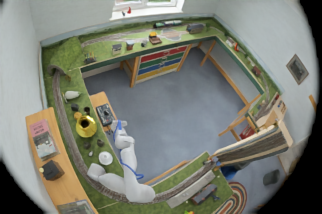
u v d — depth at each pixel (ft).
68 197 1.501
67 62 5.022
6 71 1.624
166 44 6.990
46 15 4.371
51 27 4.907
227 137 7.788
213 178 3.670
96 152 3.700
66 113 4.136
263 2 6.147
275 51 6.628
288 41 5.584
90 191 2.969
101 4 5.489
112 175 2.163
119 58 6.102
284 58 6.161
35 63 3.989
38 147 1.701
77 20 5.439
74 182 1.698
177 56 8.569
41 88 3.817
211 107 8.853
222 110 8.879
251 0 6.824
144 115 7.741
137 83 8.811
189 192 3.341
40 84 3.881
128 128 7.155
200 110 8.575
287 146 1.564
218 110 8.820
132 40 6.074
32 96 2.907
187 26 7.875
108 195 3.018
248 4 7.143
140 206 2.990
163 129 7.479
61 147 1.976
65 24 5.232
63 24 5.172
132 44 6.006
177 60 8.929
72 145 3.616
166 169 6.256
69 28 5.494
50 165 1.534
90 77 8.394
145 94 8.497
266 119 5.567
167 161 6.509
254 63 8.010
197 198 3.099
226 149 3.492
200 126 7.950
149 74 8.526
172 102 8.536
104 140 3.964
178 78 9.674
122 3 6.672
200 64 10.801
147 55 7.097
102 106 4.662
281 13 5.358
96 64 5.649
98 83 8.280
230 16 8.710
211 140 7.535
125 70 9.119
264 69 7.617
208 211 3.015
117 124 2.938
